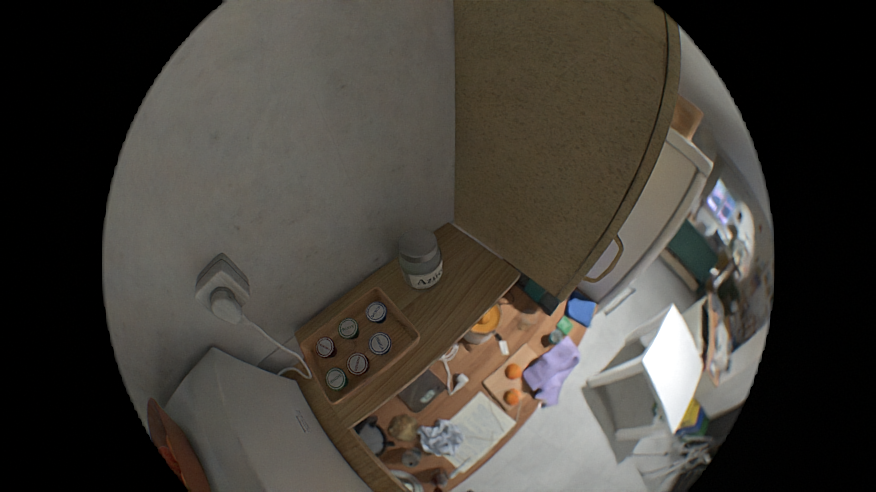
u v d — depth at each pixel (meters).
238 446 0.091
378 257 0.423
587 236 0.273
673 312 0.936
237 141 0.127
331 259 0.336
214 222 0.150
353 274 0.397
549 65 0.156
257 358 0.300
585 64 0.122
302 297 0.329
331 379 0.271
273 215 0.217
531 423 1.262
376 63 0.180
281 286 0.282
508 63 0.191
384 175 0.315
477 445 0.604
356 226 0.337
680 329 0.832
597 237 0.258
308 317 0.364
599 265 0.842
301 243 0.274
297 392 0.328
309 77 0.142
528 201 0.330
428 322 0.365
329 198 0.270
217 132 0.100
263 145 0.157
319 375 0.283
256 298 0.252
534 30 0.127
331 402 0.247
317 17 0.084
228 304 0.164
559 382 0.695
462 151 0.372
